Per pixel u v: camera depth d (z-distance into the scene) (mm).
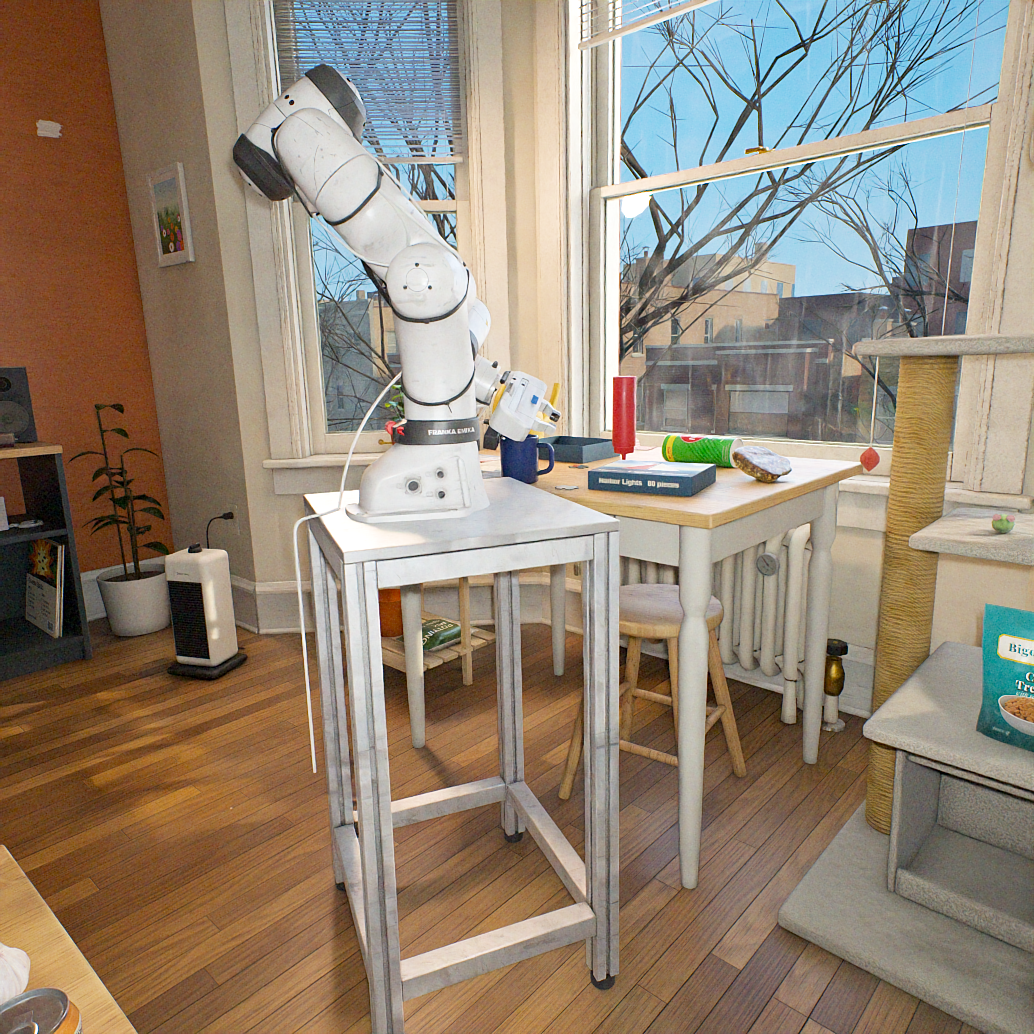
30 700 2326
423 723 1967
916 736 1136
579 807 1701
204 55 2428
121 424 3025
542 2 2389
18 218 2702
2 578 2763
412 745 1987
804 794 1735
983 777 1233
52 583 2595
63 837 1656
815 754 1855
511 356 2663
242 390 2647
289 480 2701
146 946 1344
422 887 1463
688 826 1411
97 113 2843
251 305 2589
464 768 1871
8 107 2648
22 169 2695
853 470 1678
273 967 1287
